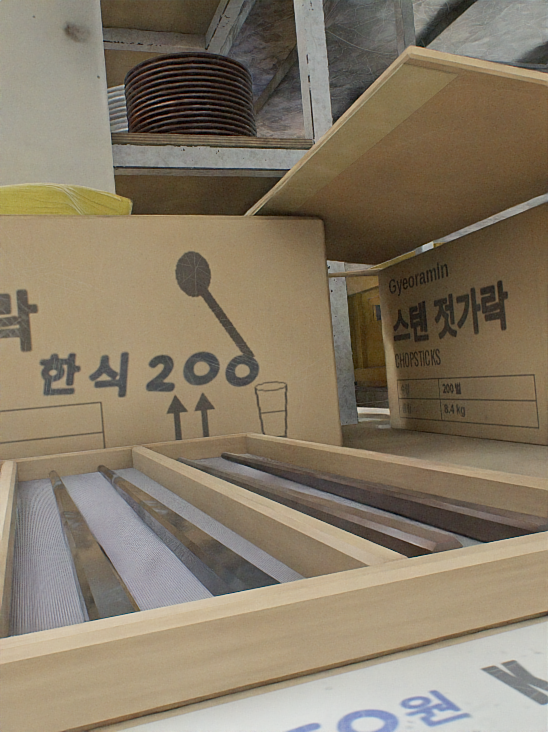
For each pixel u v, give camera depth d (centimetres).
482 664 8.8
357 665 9.2
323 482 22.0
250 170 85.6
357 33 104.8
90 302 34.9
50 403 34.0
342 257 51.2
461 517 14.9
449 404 44.8
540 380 35.8
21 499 26.0
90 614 10.0
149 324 35.9
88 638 8.1
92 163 60.9
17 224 33.8
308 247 39.4
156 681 8.3
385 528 13.8
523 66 86.9
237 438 35.2
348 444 44.7
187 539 14.2
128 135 80.7
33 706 7.8
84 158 60.7
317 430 39.2
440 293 44.8
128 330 35.5
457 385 43.7
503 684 8.2
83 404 34.6
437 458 34.8
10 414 33.3
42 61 59.9
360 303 101.5
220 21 125.8
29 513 22.8
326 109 88.9
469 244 41.1
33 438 33.6
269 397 38.2
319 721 7.7
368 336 100.5
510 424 38.6
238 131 106.0
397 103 24.7
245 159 85.2
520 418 37.7
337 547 11.5
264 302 38.3
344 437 49.6
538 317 35.6
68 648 7.9
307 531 12.8
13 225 33.7
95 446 34.7
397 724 7.5
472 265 41.0
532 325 36.1
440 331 45.1
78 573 12.4
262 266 38.4
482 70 22.2
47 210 41.8
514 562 10.1
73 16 60.9
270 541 14.7
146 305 35.9
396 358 51.6
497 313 39.0
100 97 61.4
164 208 112.1
